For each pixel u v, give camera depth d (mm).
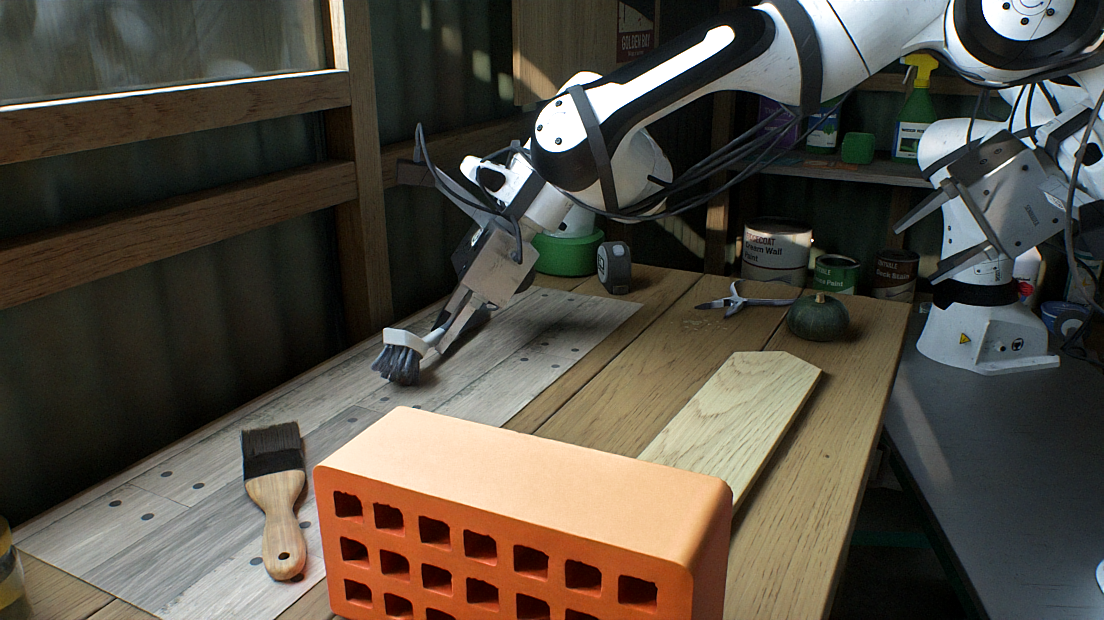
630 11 1569
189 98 741
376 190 998
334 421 805
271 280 929
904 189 2175
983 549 883
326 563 538
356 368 922
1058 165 864
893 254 2127
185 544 621
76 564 598
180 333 846
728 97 1944
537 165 802
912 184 1820
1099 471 1028
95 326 753
